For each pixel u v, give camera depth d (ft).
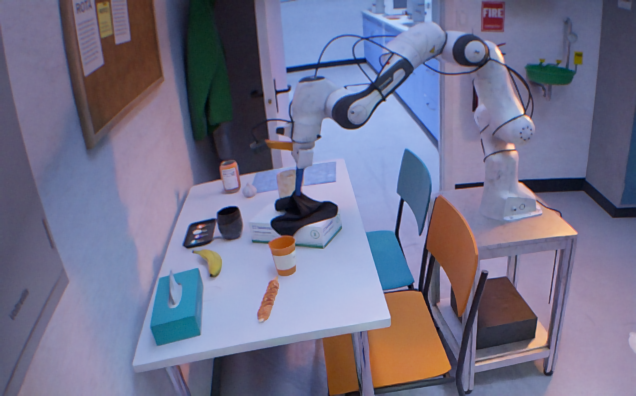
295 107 4.065
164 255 5.071
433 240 5.420
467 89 9.345
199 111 6.229
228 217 4.809
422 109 13.652
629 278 8.898
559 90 9.680
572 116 10.158
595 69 9.435
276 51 6.505
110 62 3.219
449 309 7.361
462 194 6.370
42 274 1.965
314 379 7.118
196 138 6.596
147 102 4.452
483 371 7.212
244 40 7.619
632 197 10.173
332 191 5.736
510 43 8.784
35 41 1.999
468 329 4.760
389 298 5.897
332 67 23.254
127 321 3.856
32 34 1.939
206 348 3.821
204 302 4.249
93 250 3.226
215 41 5.692
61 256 2.704
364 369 4.538
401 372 5.065
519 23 8.498
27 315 1.814
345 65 23.471
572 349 7.536
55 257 2.124
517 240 5.541
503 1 8.116
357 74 21.425
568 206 10.871
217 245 4.949
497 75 4.669
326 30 21.879
